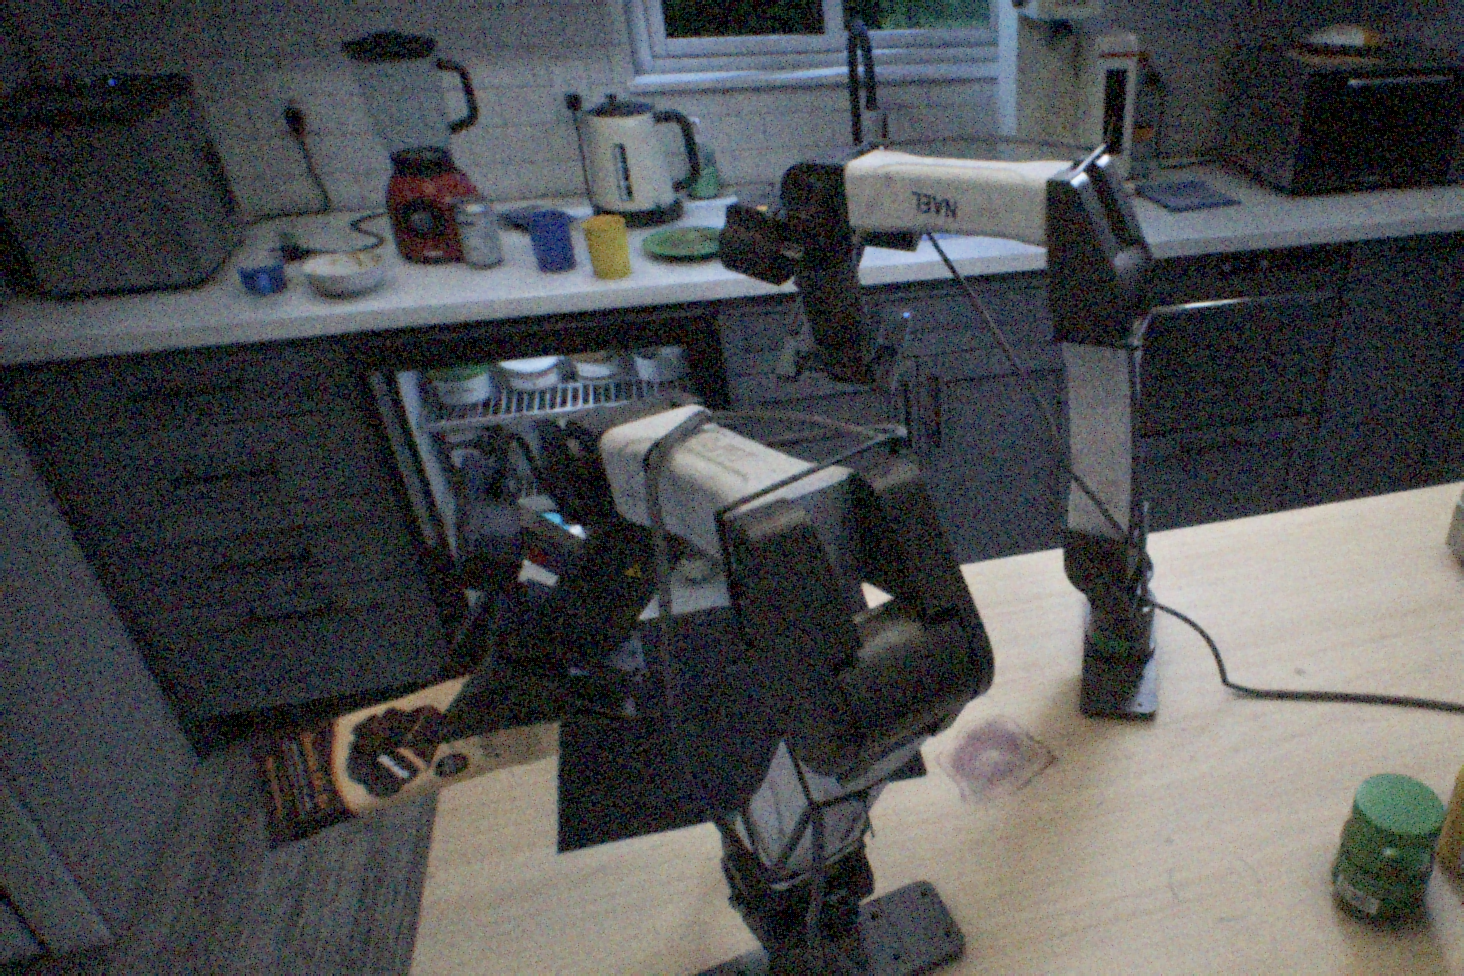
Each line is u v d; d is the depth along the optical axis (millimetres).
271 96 2131
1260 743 977
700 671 1046
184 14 2028
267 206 2231
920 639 497
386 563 2090
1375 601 1163
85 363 1755
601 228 1897
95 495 1865
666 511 588
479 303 1864
